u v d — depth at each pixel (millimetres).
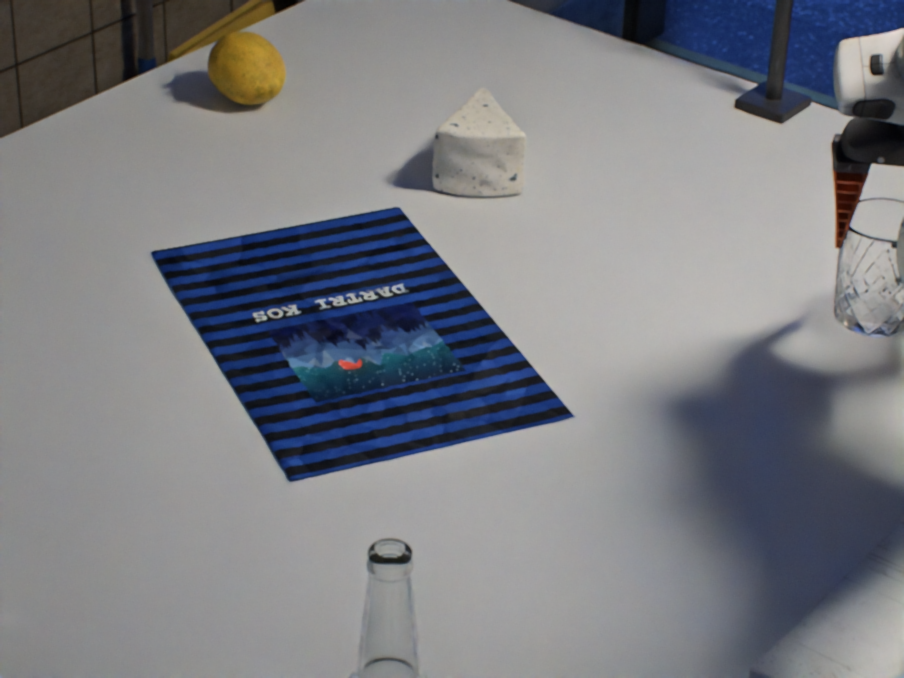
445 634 1552
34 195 2088
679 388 1833
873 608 1571
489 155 2081
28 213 2058
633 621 1571
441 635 1551
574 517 1675
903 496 1710
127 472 1709
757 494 1707
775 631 1565
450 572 1613
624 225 2070
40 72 3195
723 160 2190
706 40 4412
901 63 1676
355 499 1687
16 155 2157
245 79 2220
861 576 1602
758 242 2049
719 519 1678
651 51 2409
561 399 1813
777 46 2250
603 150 2202
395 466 1725
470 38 2425
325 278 1968
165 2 3362
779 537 1661
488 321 1911
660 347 1887
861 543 1657
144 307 1919
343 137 2210
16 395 1796
